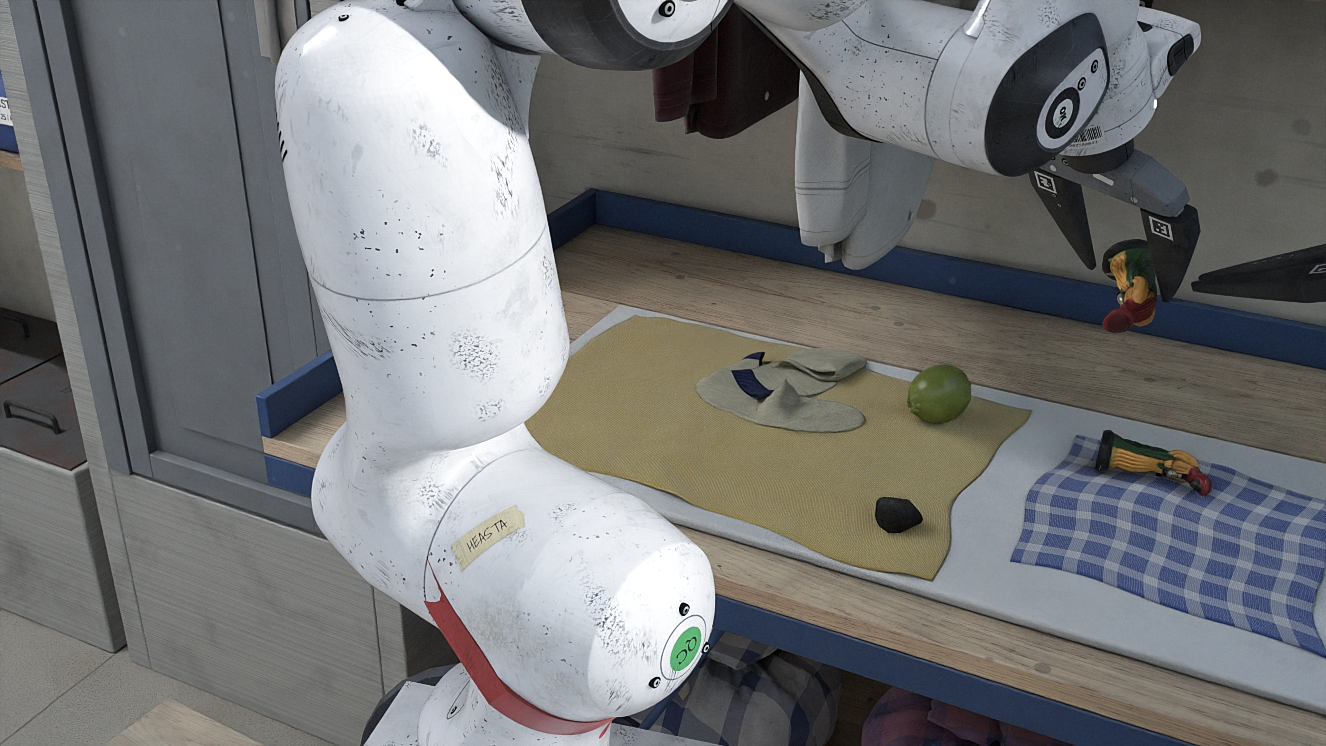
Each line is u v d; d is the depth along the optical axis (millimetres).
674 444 1392
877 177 1377
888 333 1666
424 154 534
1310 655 1112
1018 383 1553
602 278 1805
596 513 653
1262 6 1497
